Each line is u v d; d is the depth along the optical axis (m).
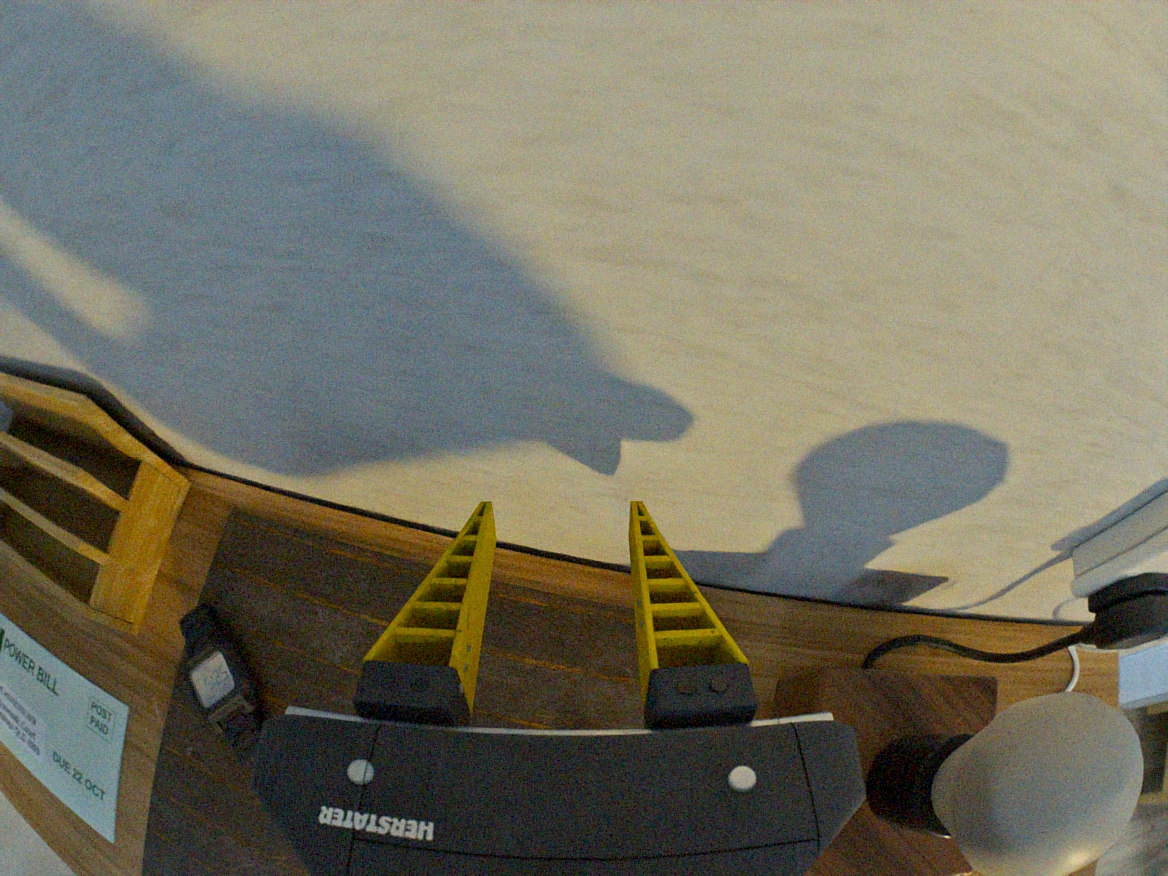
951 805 0.118
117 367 0.221
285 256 0.129
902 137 0.071
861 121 0.071
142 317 0.170
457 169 0.098
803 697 0.220
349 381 0.184
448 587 0.149
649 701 0.123
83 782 0.223
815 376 0.131
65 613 0.285
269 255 0.129
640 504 0.181
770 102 0.073
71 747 0.234
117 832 0.213
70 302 0.169
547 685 0.275
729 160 0.085
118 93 0.079
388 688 0.115
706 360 0.136
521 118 0.086
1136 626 0.132
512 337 0.144
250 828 0.229
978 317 0.099
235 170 0.102
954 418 0.131
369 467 0.256
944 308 0.100
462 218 0.110
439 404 0.185
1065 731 0.092
